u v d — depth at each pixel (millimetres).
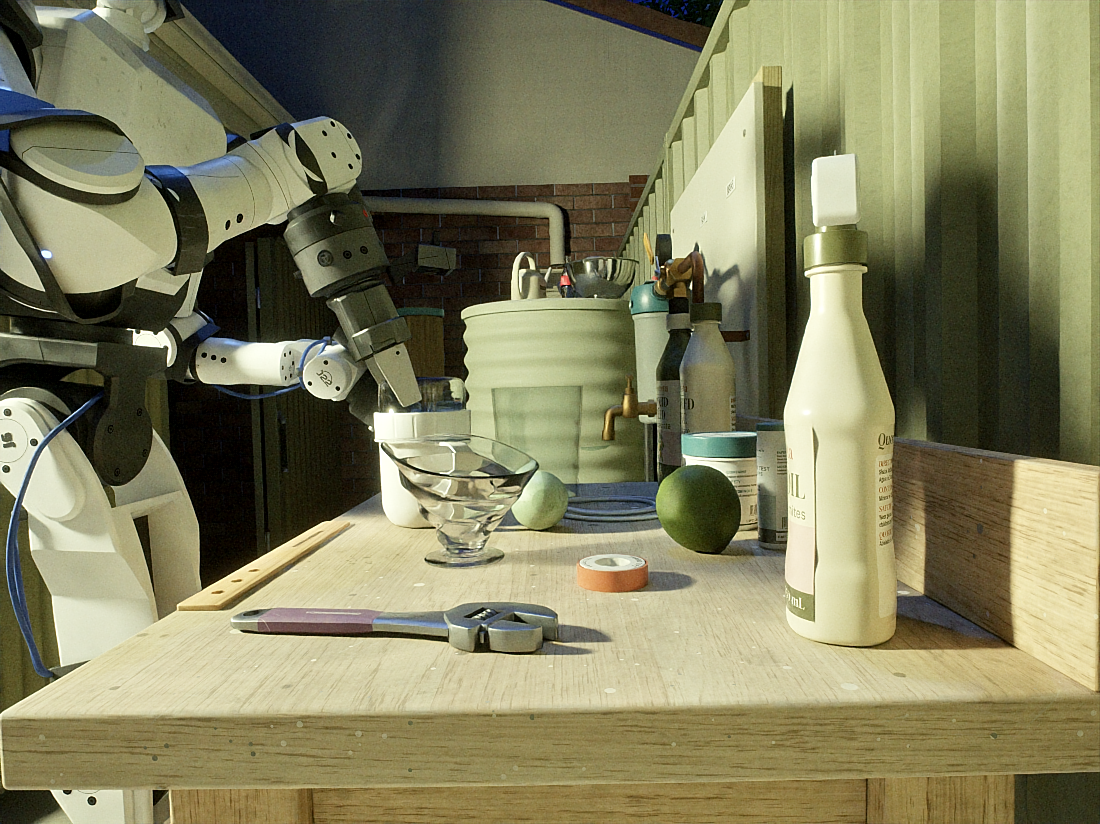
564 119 4328
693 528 576
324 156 663
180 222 530
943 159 660
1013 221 595
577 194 4333
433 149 4346
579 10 4294
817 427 376
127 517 749
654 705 317
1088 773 489
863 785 386
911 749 315
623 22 4293
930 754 315
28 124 438
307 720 318
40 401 737
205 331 1085
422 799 390
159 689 344
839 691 323
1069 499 326
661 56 4307
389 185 4357
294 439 3642
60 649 754
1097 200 473
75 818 711
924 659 357
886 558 377
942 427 671
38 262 478
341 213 675
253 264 3419
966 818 366
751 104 1070
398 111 4340
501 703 321
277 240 3482
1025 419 586
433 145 4345
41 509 712
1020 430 593
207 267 4380
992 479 385
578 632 412
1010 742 314
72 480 712
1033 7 559
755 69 1344
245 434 4417
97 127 485
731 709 315
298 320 3756
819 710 315
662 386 939
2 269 492
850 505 373
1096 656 312
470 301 4365
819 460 379
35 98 482
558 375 2037
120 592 746
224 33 4337
